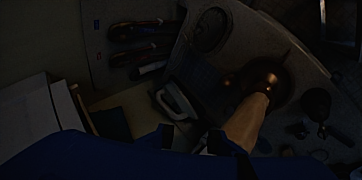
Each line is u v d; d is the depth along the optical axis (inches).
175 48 24.69
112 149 2.62
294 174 2.02
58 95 11.32
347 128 8.77
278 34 11.96
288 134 15.20
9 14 5.71
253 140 7.16
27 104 9.38
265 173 2.17
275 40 12.50
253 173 2.05
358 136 7.75
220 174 2.23
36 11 7.57
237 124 7.53
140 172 2.16
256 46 14.48
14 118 7.99
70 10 10.17
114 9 13.43
